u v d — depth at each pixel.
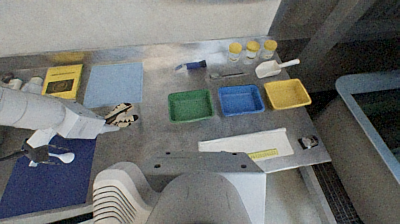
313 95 1.312
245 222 0.080
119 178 0.094
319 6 0.957
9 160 0.515
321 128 1.074
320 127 1.082
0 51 0.713
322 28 0.751
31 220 1.163
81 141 0.569
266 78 0.753
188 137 0.596
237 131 0.617
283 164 0.564
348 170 0.911
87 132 0.356
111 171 0.095
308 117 0.661
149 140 0.583
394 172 0.627
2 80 0.654
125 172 0.097
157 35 0.774
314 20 1.029
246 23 0.798
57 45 0.734
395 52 1.543
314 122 1.139
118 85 0.693
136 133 0.594
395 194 0.681
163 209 0.080
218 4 0.688
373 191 0.781
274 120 0.647
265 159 0.570
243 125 0.630
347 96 0.798
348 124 0.851
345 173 0.938
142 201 0.096
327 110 0.989
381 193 0.742
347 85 0.832
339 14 0.661
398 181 0.612
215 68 0.768
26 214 0.462
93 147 0.561
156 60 0.775
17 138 0.564
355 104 0.776
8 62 0.666
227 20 0.765
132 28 0.720
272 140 0.593
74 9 0.611
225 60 0.797
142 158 0.552
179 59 0.785
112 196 0.093
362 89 0.914
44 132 0.323
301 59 0.920
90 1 0.596
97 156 0.548
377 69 1.782
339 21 0.665
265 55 0.756
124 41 0.773
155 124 0.615
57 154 0.544
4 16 0.593
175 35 0.791
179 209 0.075
